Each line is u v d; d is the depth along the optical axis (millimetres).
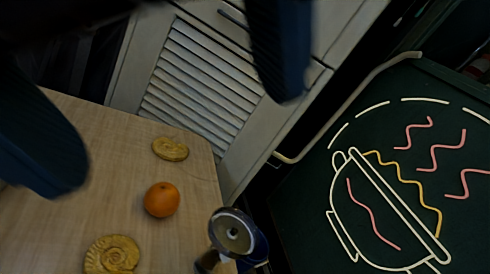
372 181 1008
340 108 1180
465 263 708
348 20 635
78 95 1207
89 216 433
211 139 869
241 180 903
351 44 654
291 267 1233
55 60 1993
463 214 744
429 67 940
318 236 1165
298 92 107
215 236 376
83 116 614
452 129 831
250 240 428
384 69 1067
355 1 614
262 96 767
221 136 855
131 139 639
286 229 1353
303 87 106
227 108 810
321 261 1112
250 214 1643
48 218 397
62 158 97
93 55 2361
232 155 869
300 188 1353
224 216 441
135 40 782
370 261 934
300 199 1330
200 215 563
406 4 1117
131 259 400
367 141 1090
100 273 359
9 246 343
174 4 712
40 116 94
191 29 742
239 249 401
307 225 1239
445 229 770
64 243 381
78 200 445
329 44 666
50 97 605
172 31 756
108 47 2443
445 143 837
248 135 825
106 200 473
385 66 1054
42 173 85
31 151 82
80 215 427
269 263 1398
